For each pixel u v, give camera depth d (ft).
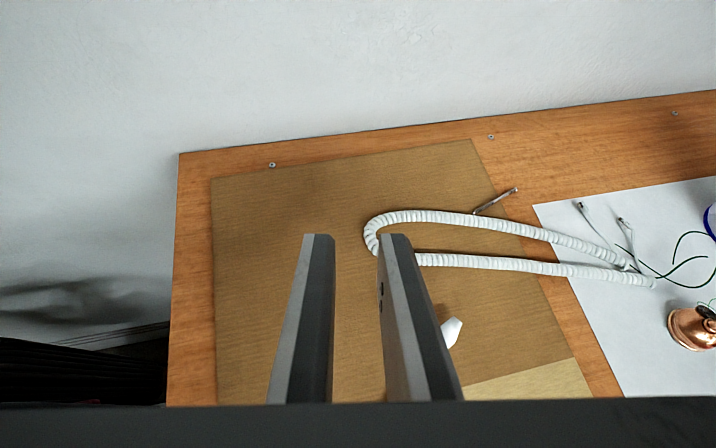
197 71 0.979
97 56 0.885
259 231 1.104
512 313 1.024
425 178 1.234
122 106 1.033
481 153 1.320
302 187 1.189
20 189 1.262
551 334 1.001
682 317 1.009
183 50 0.916
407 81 1.169
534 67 1.230
